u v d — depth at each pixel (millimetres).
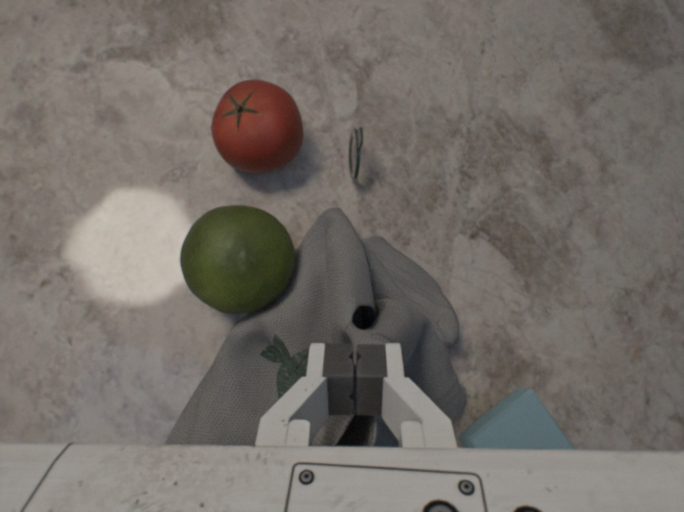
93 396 303
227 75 367
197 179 345
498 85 397
